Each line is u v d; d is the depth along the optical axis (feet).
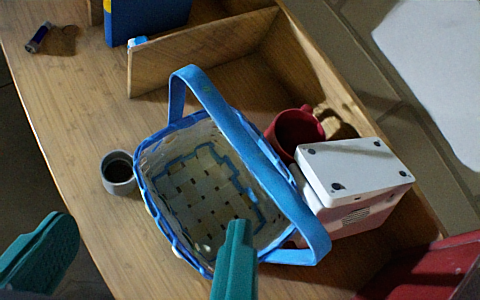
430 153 1.930
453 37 1.518
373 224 1.543
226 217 1.566
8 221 2.890
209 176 1.607
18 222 2.920
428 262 1.396
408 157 2.085
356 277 1.655
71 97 1.566
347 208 1.322
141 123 1.630
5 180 3.021
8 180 3.032
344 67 2.212
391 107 2.040
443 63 1.626
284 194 0.865
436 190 1.994
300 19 2.338
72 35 1.699
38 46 1.584
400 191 1.354
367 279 1.669
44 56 1.601
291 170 1.396
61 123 1.501
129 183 1.352
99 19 1.736
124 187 1.361
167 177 1.543
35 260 0.440
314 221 0.854
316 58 1.660
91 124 1.547
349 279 1.639
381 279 1.577
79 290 2.875
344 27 2.063
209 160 1.621
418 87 1.817
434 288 1.151
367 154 1.424
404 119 1.993
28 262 0.426
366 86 2.130
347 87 1.605
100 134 1.543
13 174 3.071
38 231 0.488
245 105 1.857
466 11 1.404
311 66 1.715
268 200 1.473
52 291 0.474
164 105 1.706
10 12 1.633
